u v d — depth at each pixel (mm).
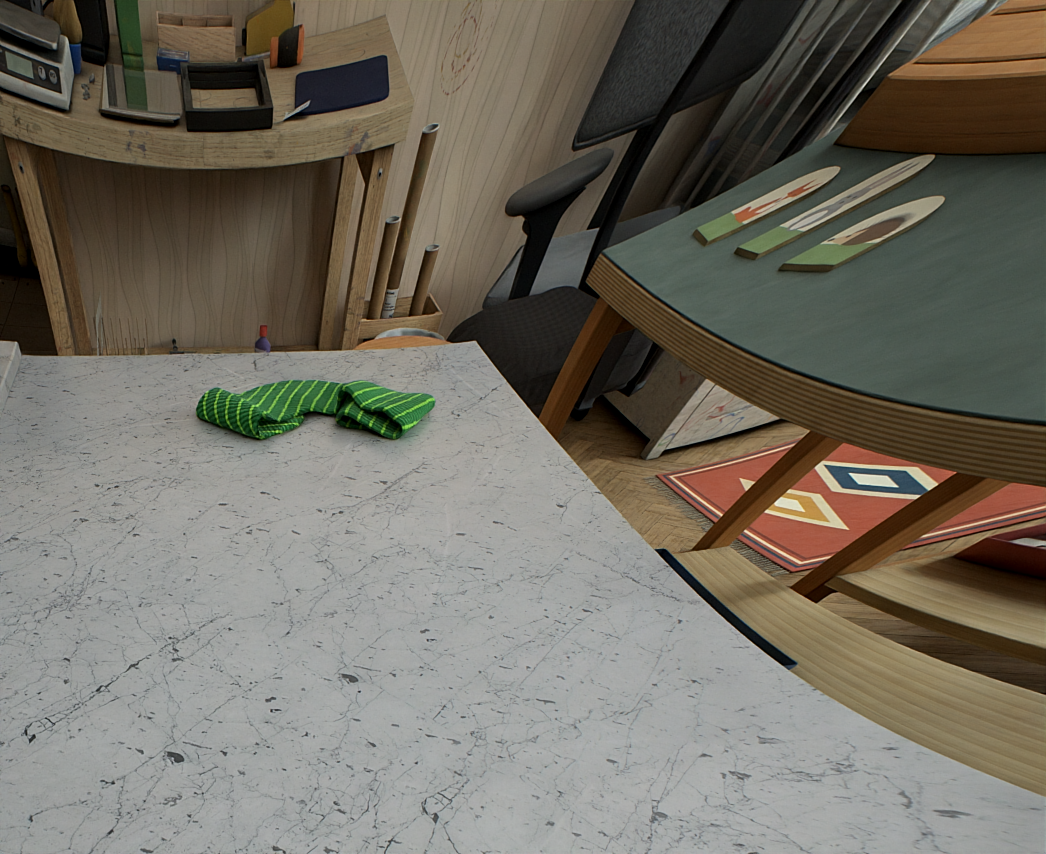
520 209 1891
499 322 1882
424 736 365
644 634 425
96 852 316
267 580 461
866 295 973
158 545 490
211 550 485
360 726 370
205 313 2634
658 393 2425
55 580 461
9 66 1893
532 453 594
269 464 575
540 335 1789
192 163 1928
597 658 409
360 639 419
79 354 2658
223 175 2390
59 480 557
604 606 444
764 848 319
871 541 1539
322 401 653
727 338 993
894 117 1192
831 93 1605
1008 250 950
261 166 1938
